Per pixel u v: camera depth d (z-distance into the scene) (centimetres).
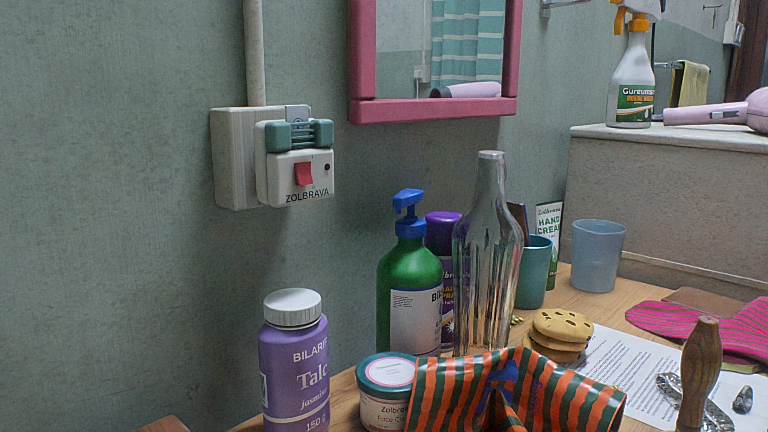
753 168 70.6
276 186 38.8
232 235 45.6
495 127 74.4
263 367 41.3
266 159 39.0
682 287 75.4
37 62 32.3
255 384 50.4
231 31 41.9
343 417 48.3
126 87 36.7
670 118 88.7
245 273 47.3
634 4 81.0
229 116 39.7
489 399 41.3
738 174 72.0
